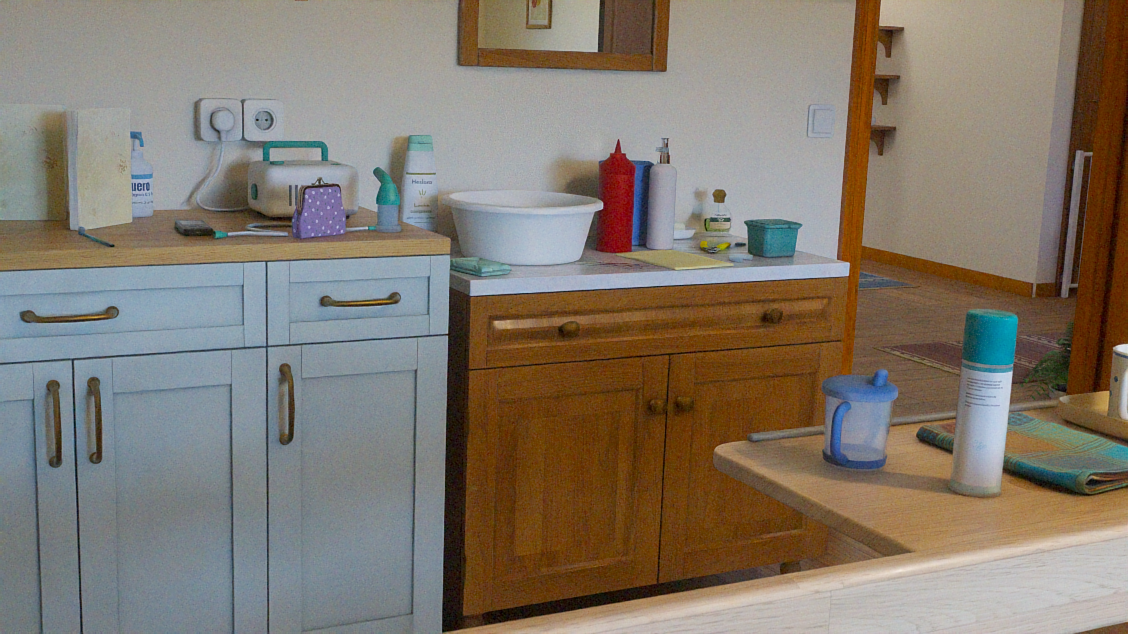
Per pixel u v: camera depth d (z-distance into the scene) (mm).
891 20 8221
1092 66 7378
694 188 3349
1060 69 7131
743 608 924
